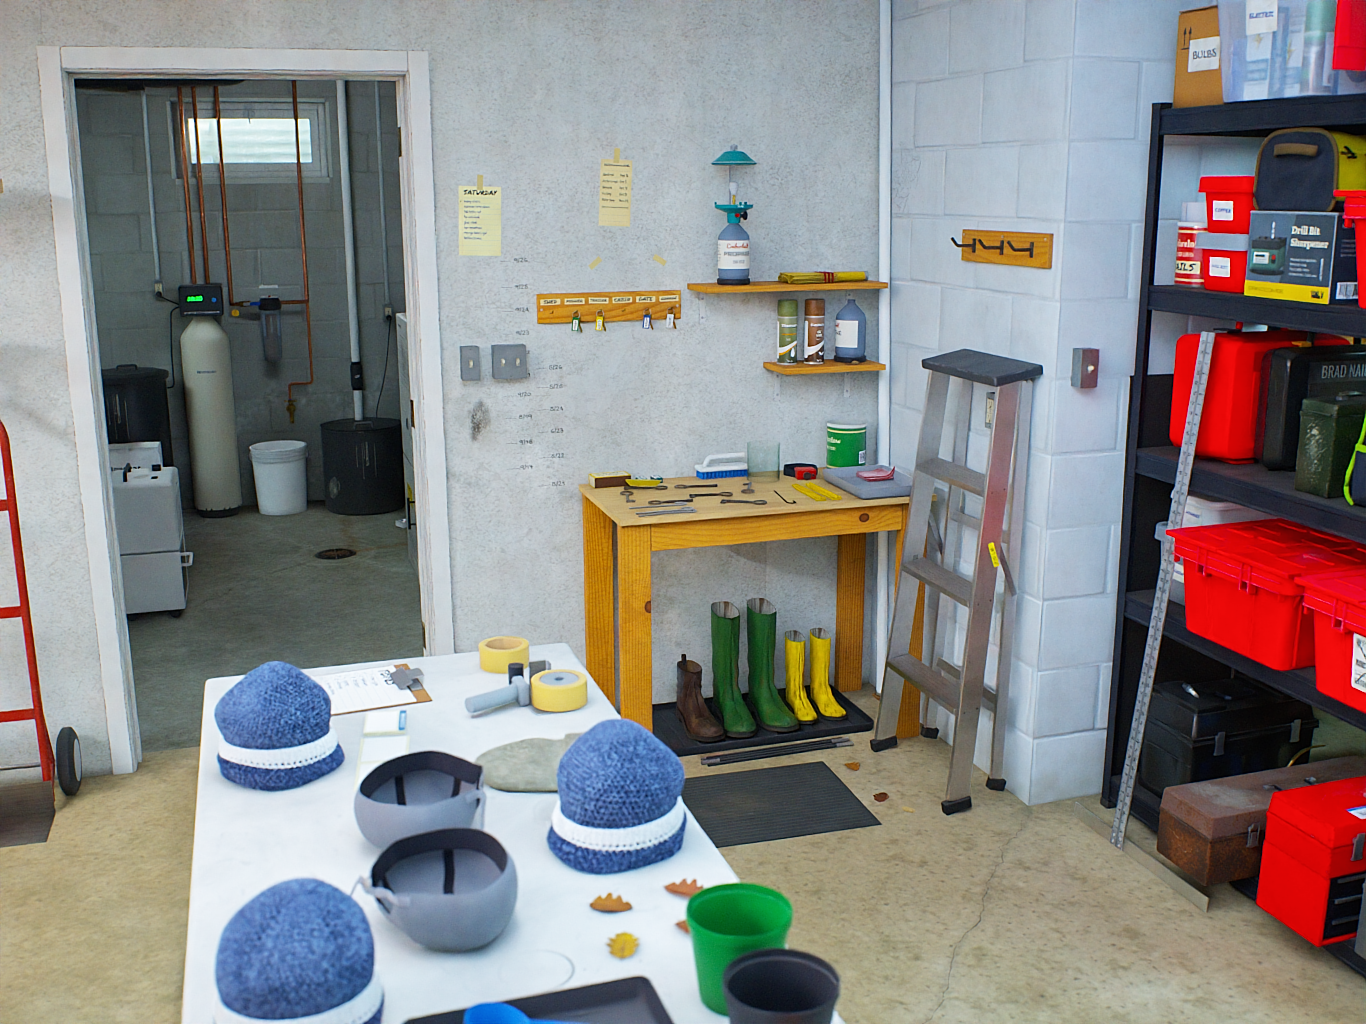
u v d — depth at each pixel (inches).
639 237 162.23
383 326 294.94
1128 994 112.72
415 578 237.77
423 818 75.42
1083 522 141.92
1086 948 119.84
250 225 281.76
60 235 142.19
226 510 282.71
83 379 146.13
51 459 147.35
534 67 153.95
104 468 150.78
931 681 152.13
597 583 168.05
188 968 66.20
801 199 167.46
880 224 168.72
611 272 162.14
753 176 164.89
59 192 141.22
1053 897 128.73
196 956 67.10
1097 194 133.66
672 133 160.61
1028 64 137.11
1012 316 143.81
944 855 137.27
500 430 162.30
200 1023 61.56
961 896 129.15
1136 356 136.52
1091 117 131.54
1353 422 114.30
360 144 284.90
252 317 286.04
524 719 97.91
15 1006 111.16
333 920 58.49
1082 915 125.40
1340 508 111.98
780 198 166.59
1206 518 134.14
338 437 280.77
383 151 286.68
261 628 210.48
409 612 218.41
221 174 275.90
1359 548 121.74
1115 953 118.95
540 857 77.43
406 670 105.82
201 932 69.33
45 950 119.70
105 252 274.32
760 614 170.54
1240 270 123.20
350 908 60.21
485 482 163.16
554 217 158.55
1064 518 141.04
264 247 283.64
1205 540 124.86
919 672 155.09
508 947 68.07
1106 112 131.93
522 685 99.80
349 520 280.38
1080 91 130.54
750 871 134.34
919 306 163.71
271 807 83.76
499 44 152.18
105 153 270.01
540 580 168.13
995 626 152.37
